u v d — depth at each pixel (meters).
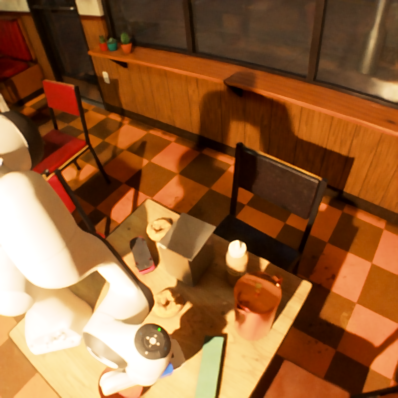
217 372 0.744
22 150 0.421
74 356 0.809
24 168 0.437
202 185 2.324
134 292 0.603
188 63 2.041
